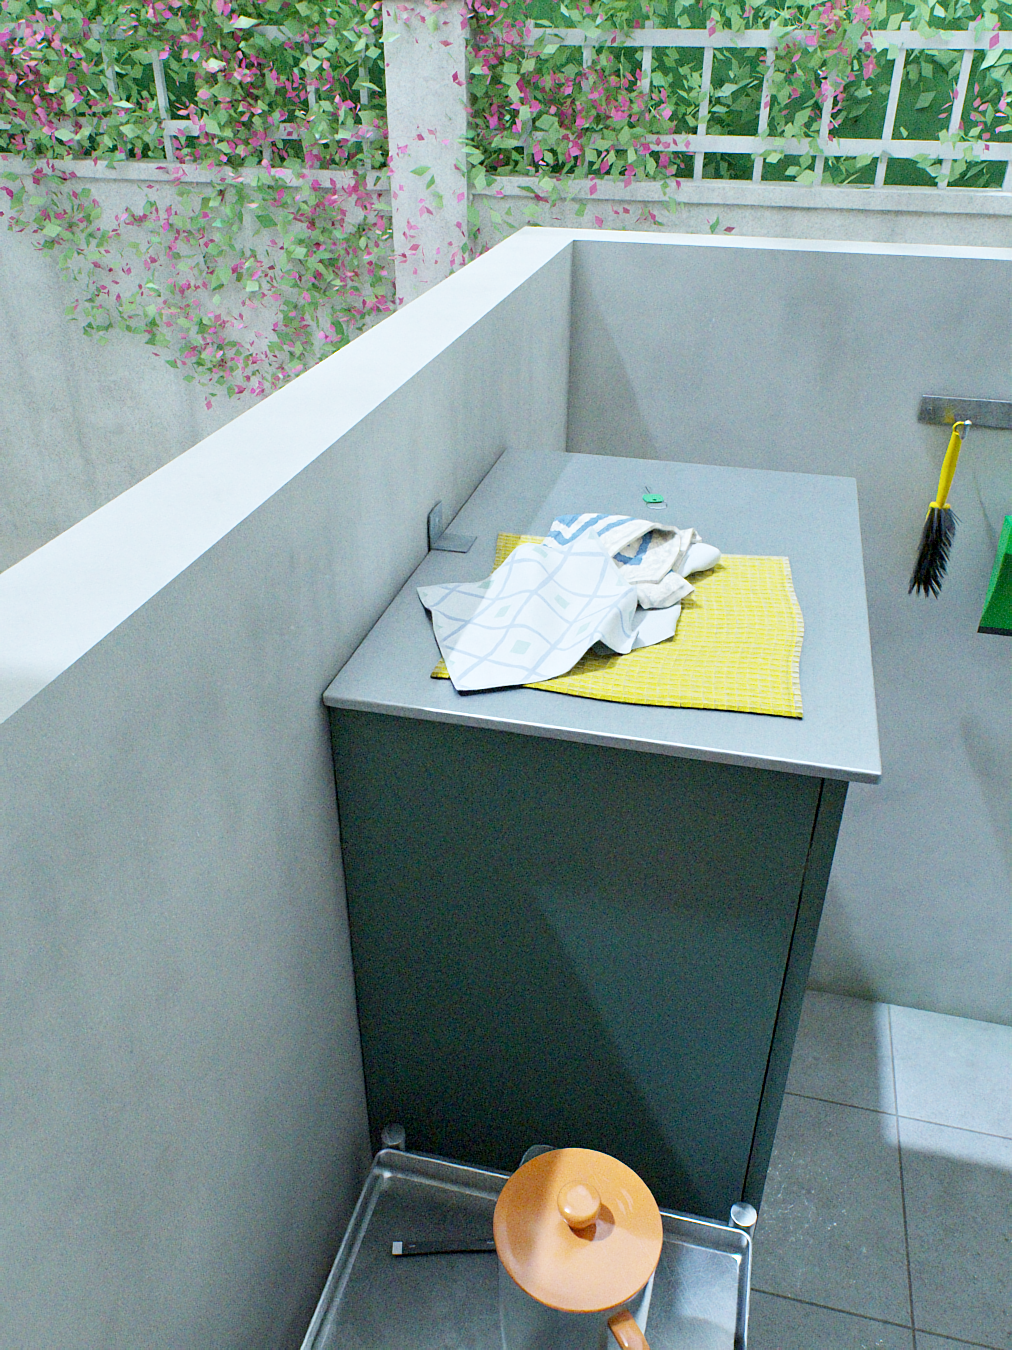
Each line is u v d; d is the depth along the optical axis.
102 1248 0.643
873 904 2.148
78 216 3.580
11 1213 0.549
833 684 0.884
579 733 0.824
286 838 0.839
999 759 1.919
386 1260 1.014
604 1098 1.051
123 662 0.583
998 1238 1.832
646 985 0.960
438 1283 0.996
